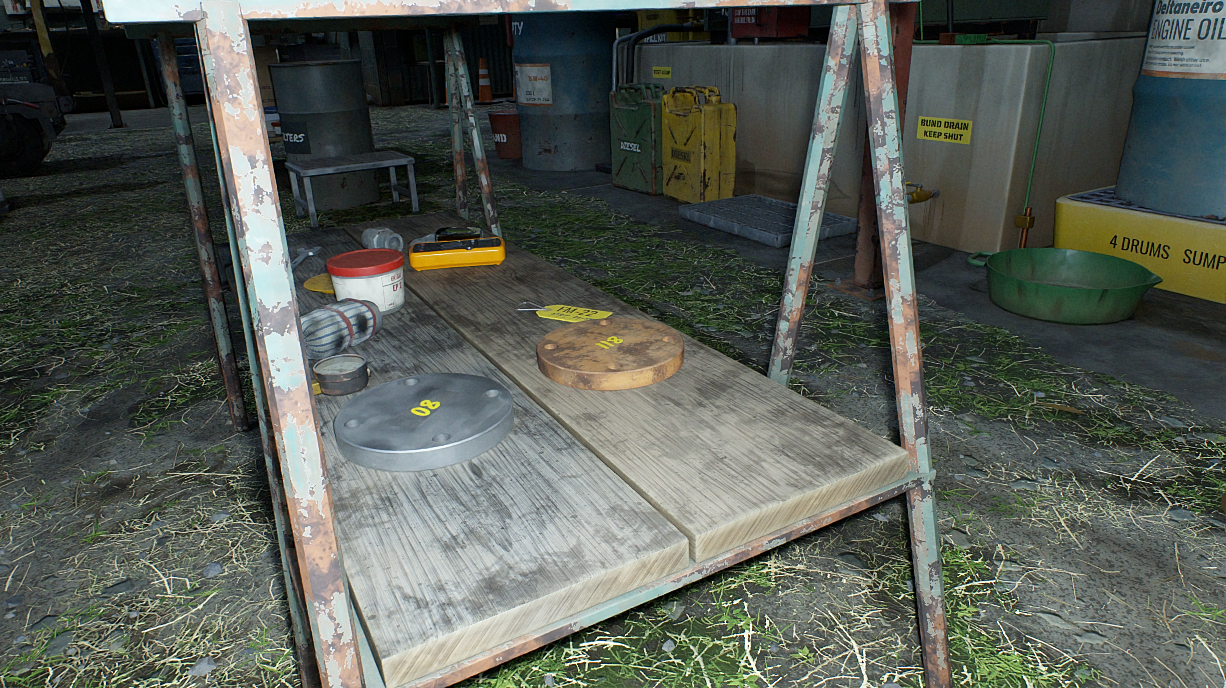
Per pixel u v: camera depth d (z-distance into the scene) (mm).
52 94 4631
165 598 1083
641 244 2756
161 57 1406
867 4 700
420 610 586
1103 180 2557
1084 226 2235
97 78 9608
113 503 1314
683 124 3197
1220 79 1912
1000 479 1285
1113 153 2537
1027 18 3149
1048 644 947
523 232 2983
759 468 756
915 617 997
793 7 3185
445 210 3407
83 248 2997
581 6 569
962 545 1129
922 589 828
